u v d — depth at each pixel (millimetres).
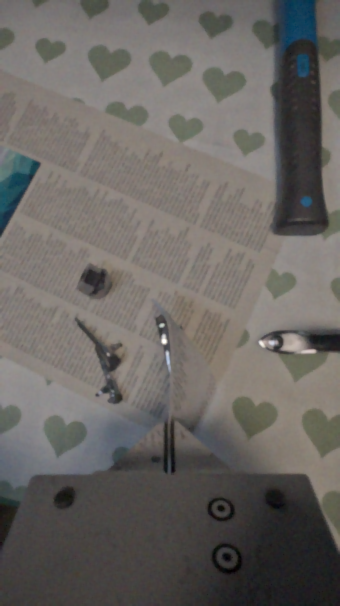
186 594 97
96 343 283
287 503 121
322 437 275
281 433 276
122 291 297
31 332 296
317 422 276
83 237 306
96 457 280
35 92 327
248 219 301
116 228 305
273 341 280
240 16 329
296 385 281
